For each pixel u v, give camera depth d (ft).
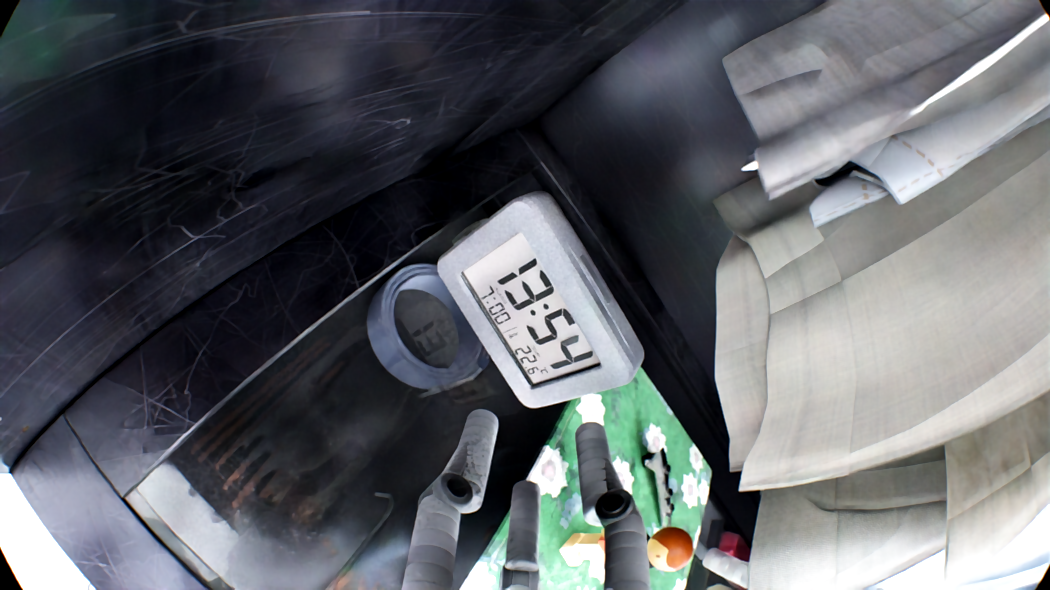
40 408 0.251
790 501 0.441
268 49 0.241
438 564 0.315
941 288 0.301
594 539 0.837
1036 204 0.204
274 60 0.259
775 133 0.281
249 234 0.531
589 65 1.193
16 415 0.197
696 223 1.485
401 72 0.453
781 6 0.934
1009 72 0.215
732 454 0.381
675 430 1.412
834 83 0.259
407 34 0.376
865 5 0.267
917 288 0.327
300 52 0.276
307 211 0.658
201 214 0.366
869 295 0.375
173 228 0.334
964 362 0.224
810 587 0.331
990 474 0.178
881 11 0.228
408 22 0.354
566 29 0.703
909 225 0.384
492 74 0.699
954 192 0.338
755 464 0.334
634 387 1.320
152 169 0.236
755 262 0.591
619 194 1.568
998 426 0.202
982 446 0.208
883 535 0.304
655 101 1.311
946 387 0.225
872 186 0.285
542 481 0.910
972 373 0.207
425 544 0.331
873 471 0.384
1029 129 0.246
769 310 0.509
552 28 0.651
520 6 0.483
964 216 0.309
